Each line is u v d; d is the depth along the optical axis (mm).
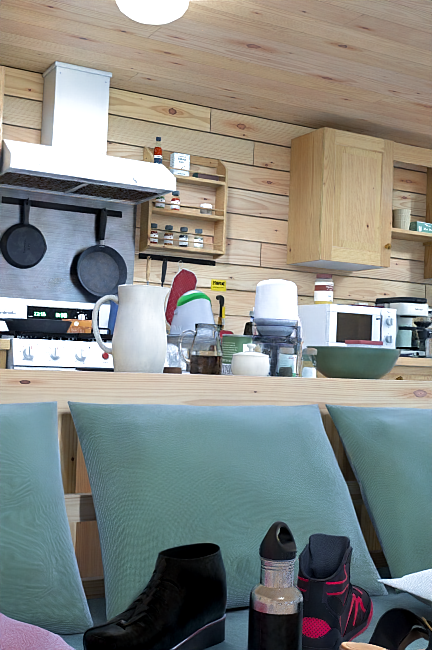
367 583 1534
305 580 1193
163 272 4199
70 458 1563
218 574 1241
